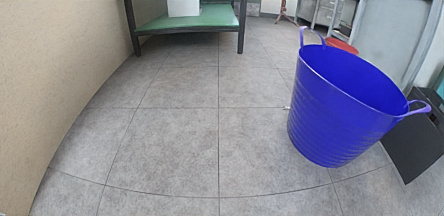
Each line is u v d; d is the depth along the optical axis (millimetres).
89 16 639
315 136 438
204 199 421
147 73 960
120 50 1052
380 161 474
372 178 424
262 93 815
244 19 1004
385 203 333
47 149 414
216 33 1621
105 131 588
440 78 668
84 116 648
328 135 393
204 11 1537
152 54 1199
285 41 1529
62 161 438
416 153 331
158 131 610
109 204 366
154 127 624
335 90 315
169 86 847
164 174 474
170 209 389
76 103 634
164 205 396
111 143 545
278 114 700
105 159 487
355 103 285
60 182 369
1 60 170
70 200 334
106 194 389
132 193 410
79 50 620
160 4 1753
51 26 390
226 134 611
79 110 658
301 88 443
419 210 244
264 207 402
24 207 206
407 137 391
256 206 406
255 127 640
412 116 370
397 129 452
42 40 359
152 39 1523
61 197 329
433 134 256
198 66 1023
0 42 148
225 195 433
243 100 768
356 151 375
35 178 312
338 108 329
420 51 378
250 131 624
